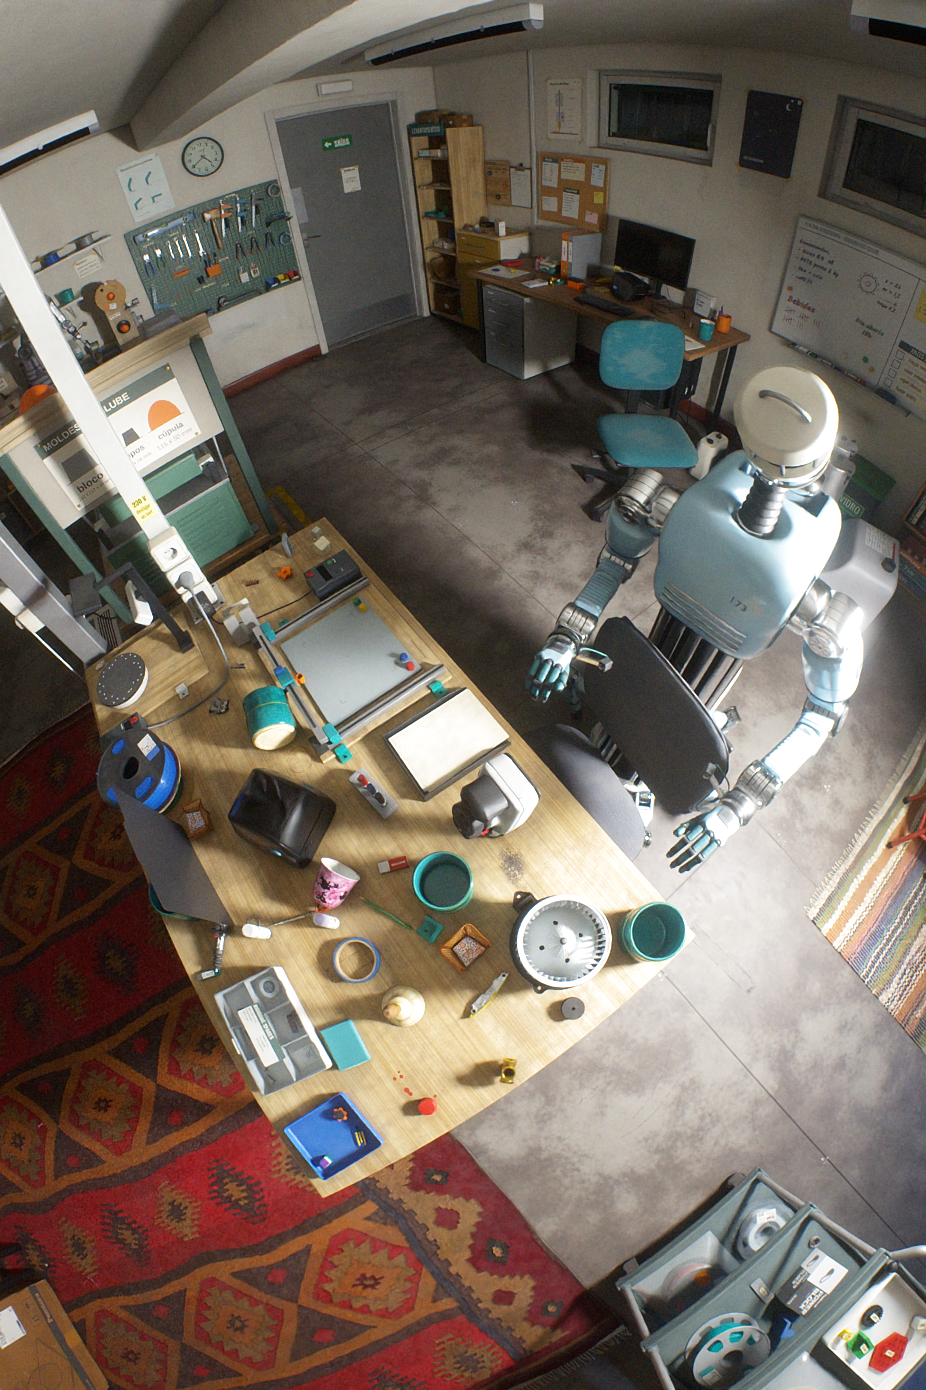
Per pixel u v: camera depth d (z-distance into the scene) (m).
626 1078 1.241
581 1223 0.978
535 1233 0.973
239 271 2.943
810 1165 0.934
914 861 1.423
